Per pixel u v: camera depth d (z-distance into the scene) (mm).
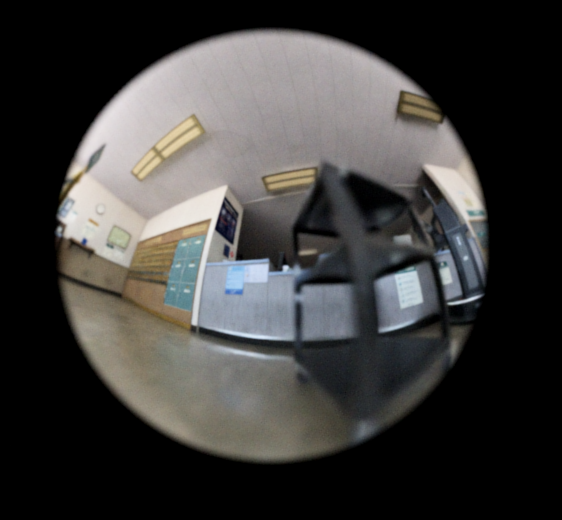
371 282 265
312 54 609
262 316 1454
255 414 280
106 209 2240
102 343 321
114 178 1958
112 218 2480
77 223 1319
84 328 298
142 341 667
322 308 1313
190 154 2042
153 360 484
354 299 281
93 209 1795
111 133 984
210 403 302
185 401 267
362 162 2104
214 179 2695
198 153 2055
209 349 992
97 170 1493
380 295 1158
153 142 1584
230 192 2985
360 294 264
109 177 1860
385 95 835
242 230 4703
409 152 1536
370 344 201
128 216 3076
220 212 2555
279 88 1124
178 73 671
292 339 1246
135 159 1759
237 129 1726
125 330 696
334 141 1835
